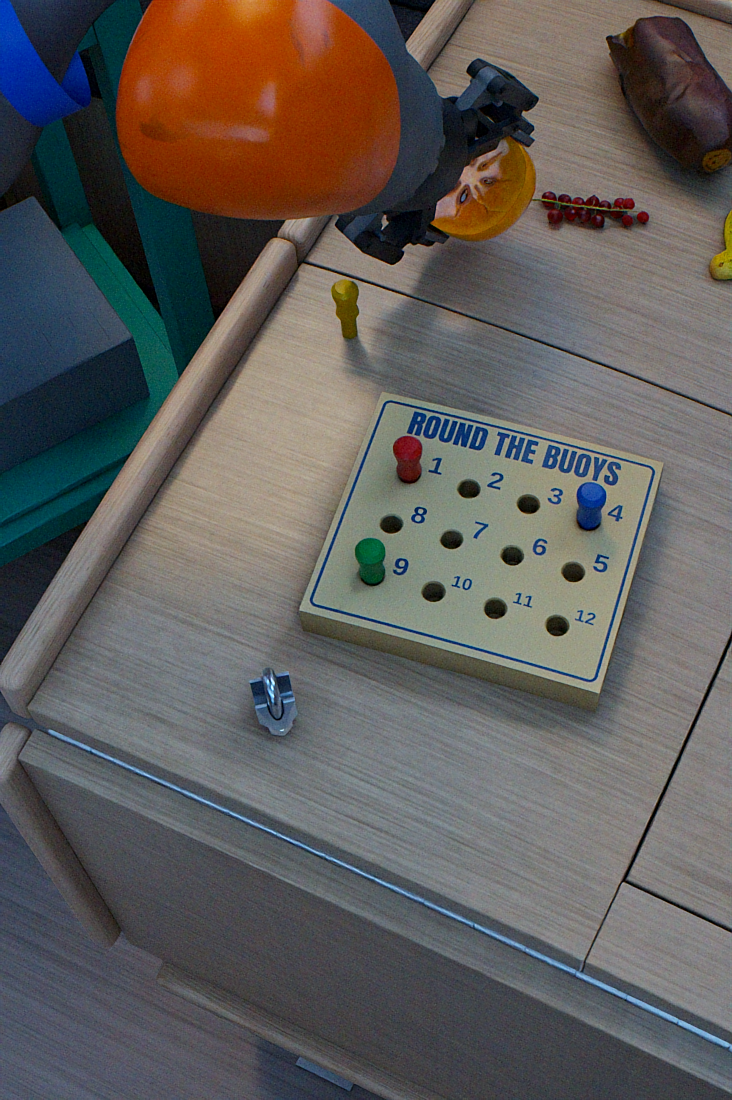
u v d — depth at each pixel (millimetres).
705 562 887
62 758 949
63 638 940
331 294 985
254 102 636
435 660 891
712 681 883
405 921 884
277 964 1096
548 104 1007
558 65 1017
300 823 885
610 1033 847
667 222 961
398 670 901
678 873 840
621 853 848
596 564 873
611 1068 903
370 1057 1216
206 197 684
